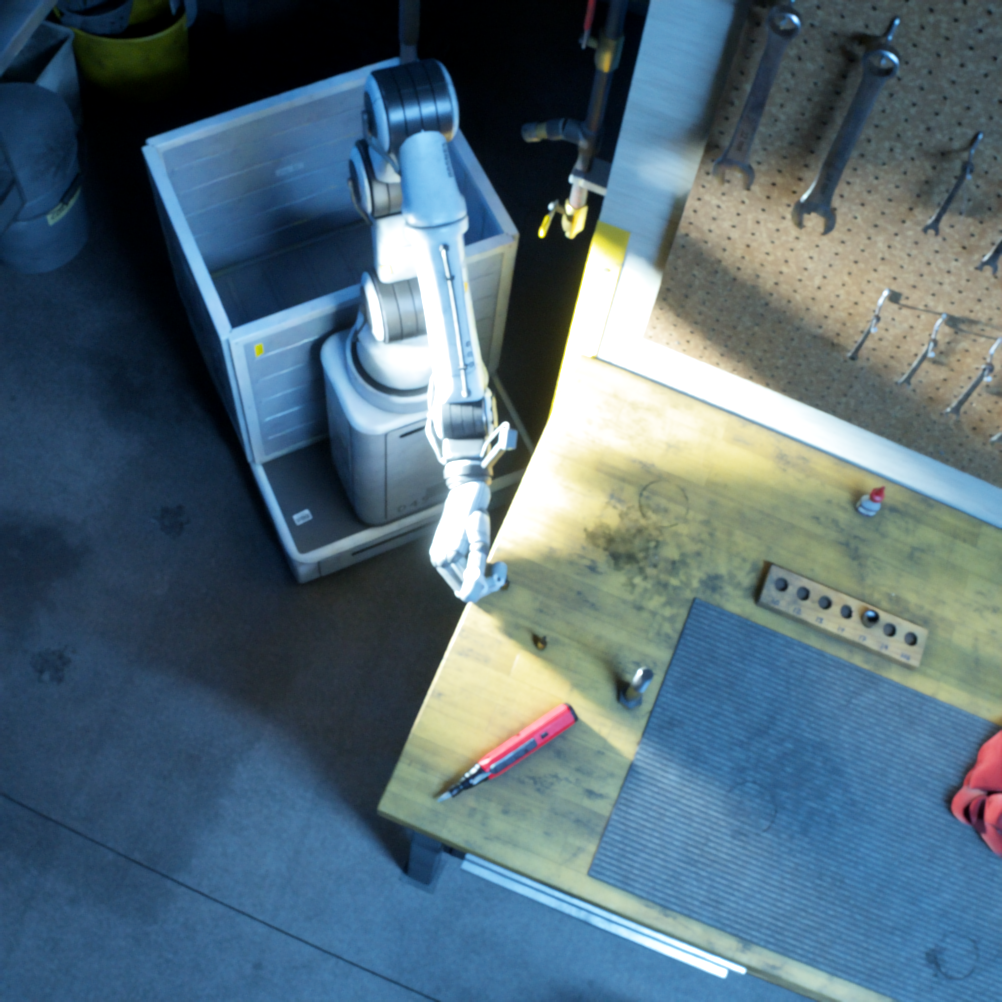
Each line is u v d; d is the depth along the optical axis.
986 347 1.520
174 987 2.473
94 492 2.863
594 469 1.903
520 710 1.769
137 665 2.717
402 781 1.732
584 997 2.473
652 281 1.754
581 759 1.744
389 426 2.228
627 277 1.771
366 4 3.398
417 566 2.805
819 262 1.530
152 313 3.034
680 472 1.903
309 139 2.559
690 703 1.770
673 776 1.733
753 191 1.473
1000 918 1.655
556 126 1.637
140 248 3.102
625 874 1.683
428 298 1.713
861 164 1.354
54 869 2.556
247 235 2.766
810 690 1.778
